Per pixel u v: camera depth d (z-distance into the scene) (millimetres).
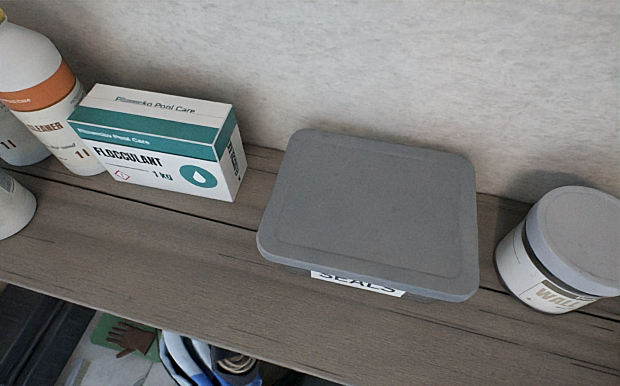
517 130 411
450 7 318
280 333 409
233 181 491
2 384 1478
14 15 472
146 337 1668
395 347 401
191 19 403
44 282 441
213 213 498
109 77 528
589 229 359
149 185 518
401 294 404
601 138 390
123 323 1700
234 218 493
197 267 453
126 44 462
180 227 484
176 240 473
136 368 1631
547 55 330
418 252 372
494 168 472
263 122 520
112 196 512
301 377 1022
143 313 421
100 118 421
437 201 407
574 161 427
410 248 374
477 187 514
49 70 401
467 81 375
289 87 449
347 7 343
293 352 397
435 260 367
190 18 402
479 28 326
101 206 502
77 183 525
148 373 1624
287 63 418
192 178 473
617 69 324
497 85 370
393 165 436
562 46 320
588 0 285
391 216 396
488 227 487
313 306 426
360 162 439
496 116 402
